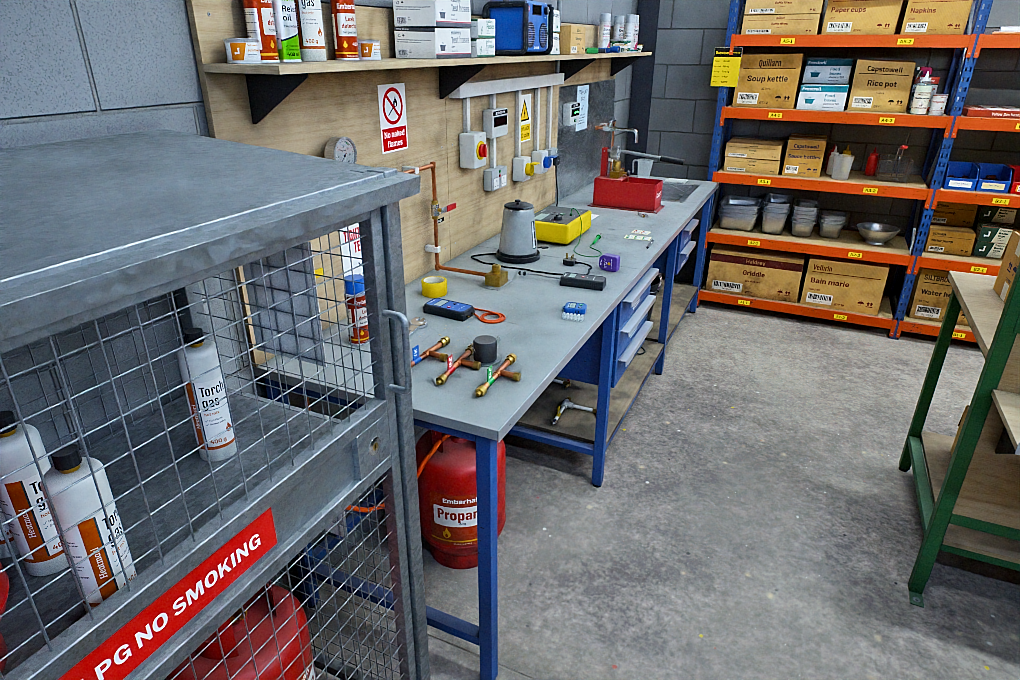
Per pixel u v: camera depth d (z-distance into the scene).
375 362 1.253
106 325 1.334
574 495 2.670
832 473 2.816
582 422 2.811
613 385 2.555
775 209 4.232
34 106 1.166
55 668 0.741
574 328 1.999
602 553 2.367
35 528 0.988
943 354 2.589
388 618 2.101
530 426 2.796
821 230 4.242
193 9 1.391
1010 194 3.606
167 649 0.901
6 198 0.870
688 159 4.706
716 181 4.203
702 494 2.680
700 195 3.772
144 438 1.379
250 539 1.016
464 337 1.934
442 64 1.912
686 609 2.134
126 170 1.050
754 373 3.670
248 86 1.553
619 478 2.776
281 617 1.525
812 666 1.941
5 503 0.962
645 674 1.913
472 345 1.751
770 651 1.988
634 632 2.050
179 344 1.539
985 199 3.627
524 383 1.674
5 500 0.959
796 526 2.505
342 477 1.214
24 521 0.977
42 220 0.799
